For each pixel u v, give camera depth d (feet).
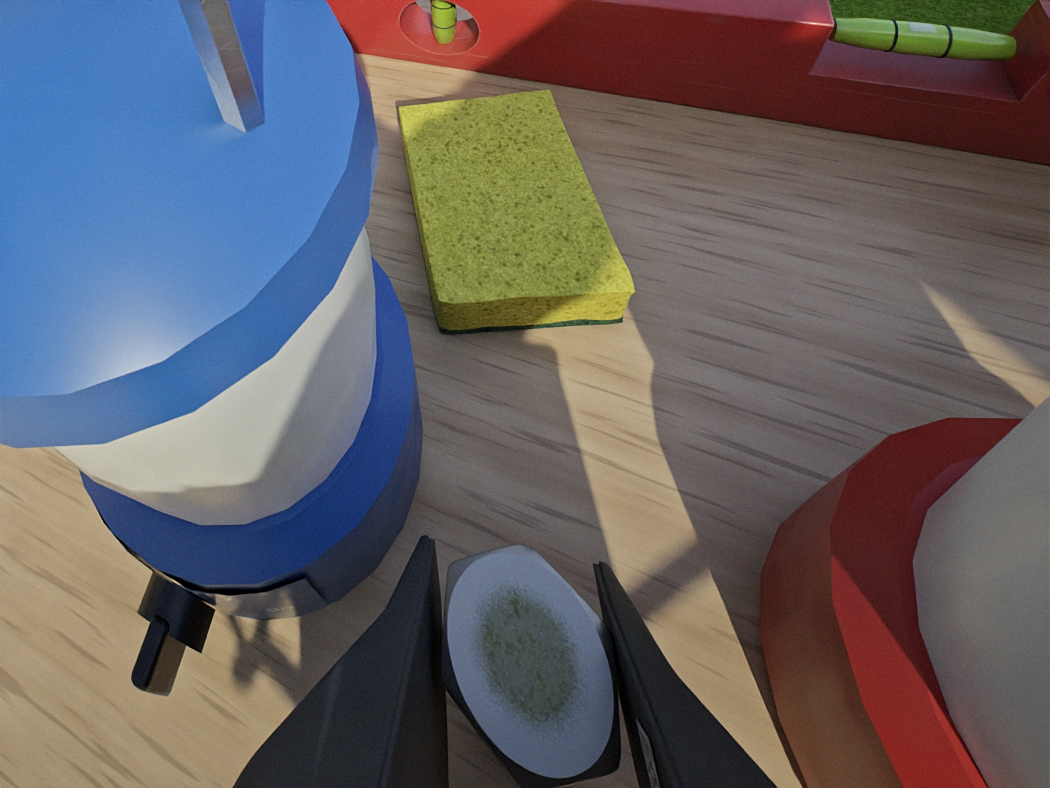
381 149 0.928
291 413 0.381
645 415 0.648
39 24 0.349
